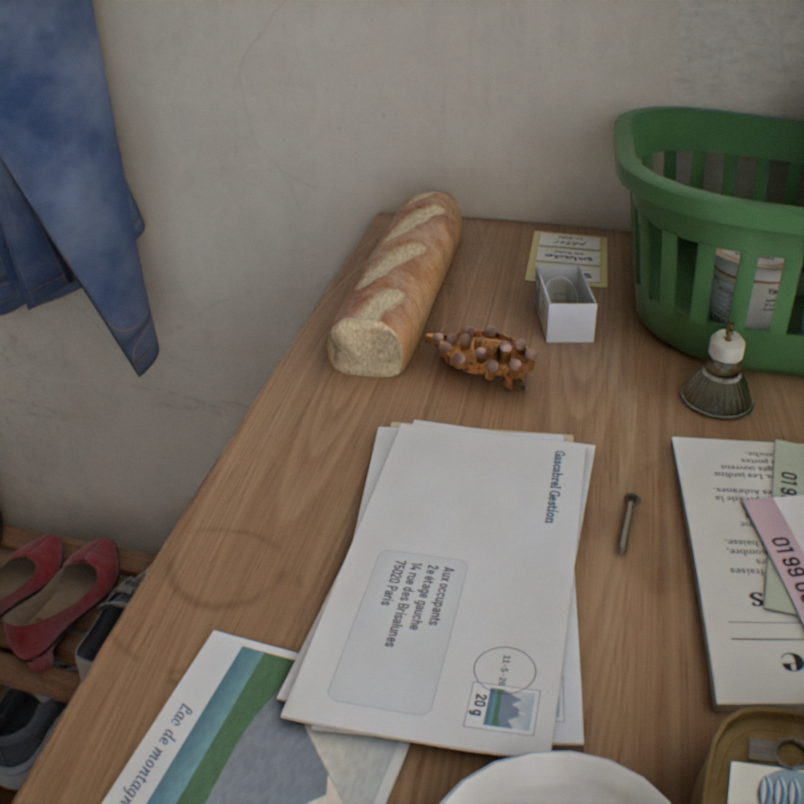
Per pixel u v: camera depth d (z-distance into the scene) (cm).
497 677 35.6
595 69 73.1
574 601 39.5
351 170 83.2
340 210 85.8
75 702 35.1
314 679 35.6
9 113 68.6
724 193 72.9
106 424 107.6
